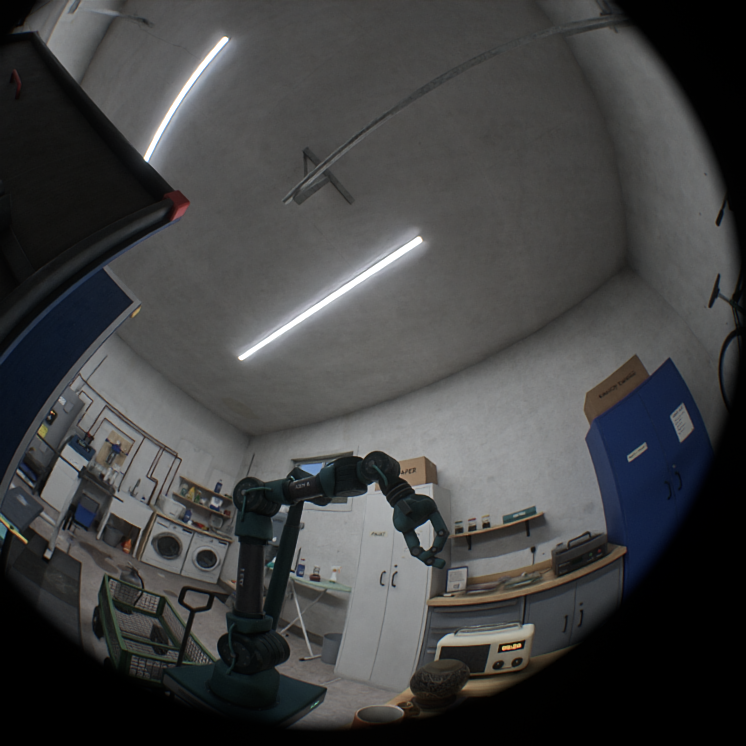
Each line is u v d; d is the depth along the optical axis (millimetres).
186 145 1405
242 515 421
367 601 788
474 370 2201
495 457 1421
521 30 448
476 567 796
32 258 157
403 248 1654
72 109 222
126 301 593
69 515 596
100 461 1980
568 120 747
